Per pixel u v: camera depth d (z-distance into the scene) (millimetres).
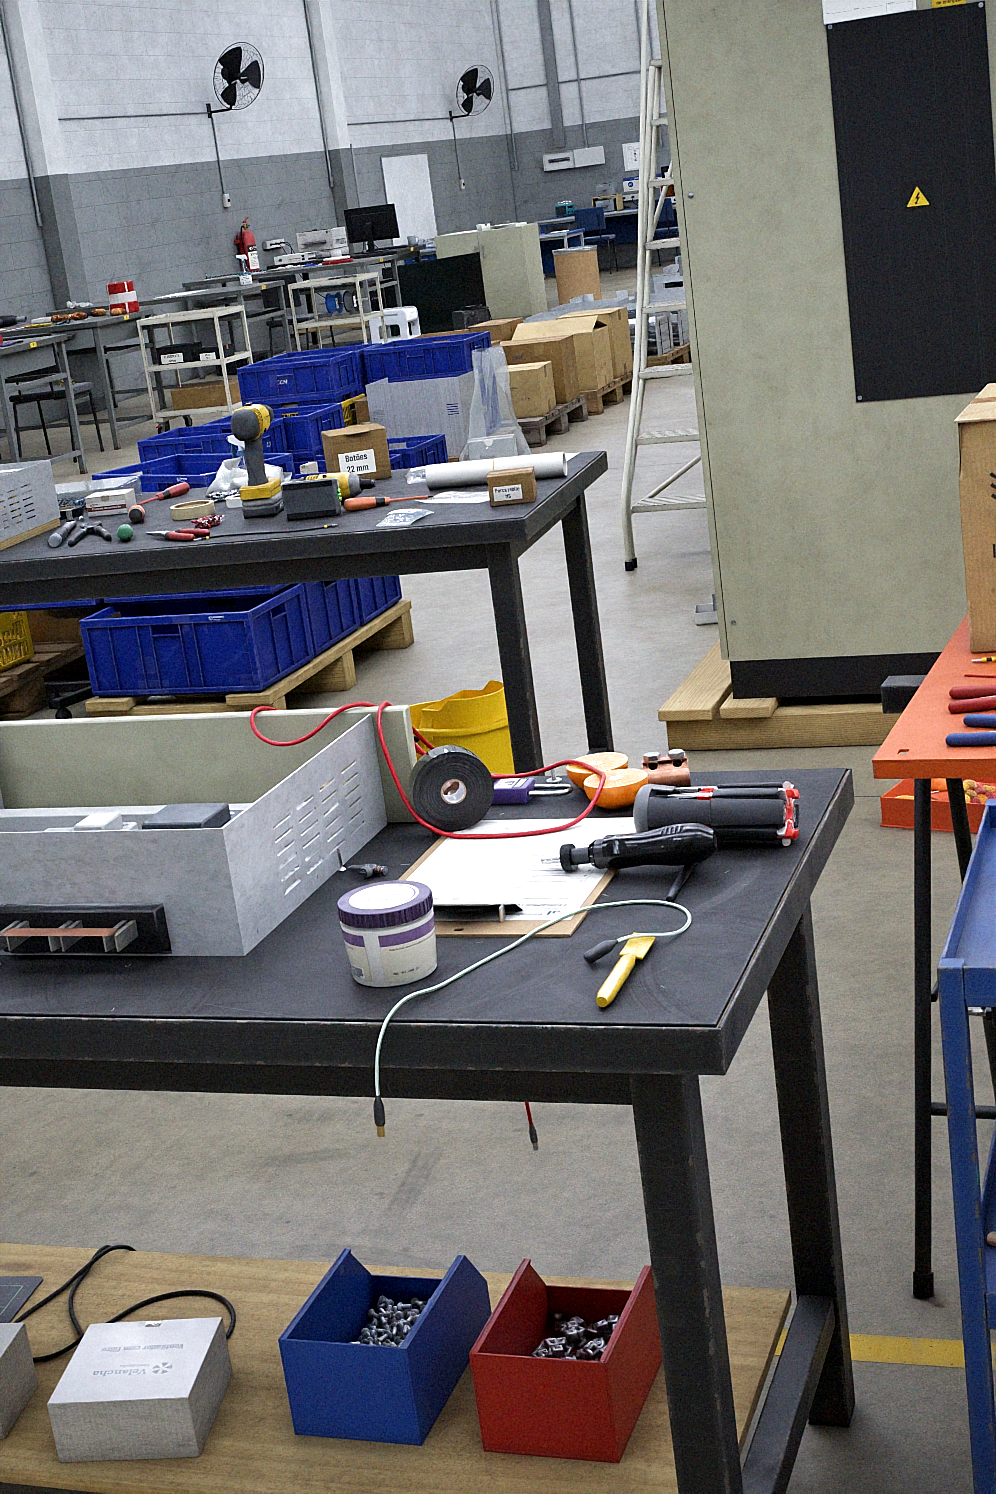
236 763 2370
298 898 2103
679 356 14052
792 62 4736
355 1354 2192
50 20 16392
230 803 2389
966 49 4608
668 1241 1821
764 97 4778
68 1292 2614
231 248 19325
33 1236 3193
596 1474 2115
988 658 2668
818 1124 2354
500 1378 2142
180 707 5971
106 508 4659
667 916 1941
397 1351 2173
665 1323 1848
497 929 1957
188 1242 3112
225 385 13870
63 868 2019
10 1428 2329
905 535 4982
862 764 4977
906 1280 2756
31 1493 2544
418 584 7879
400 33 23566
